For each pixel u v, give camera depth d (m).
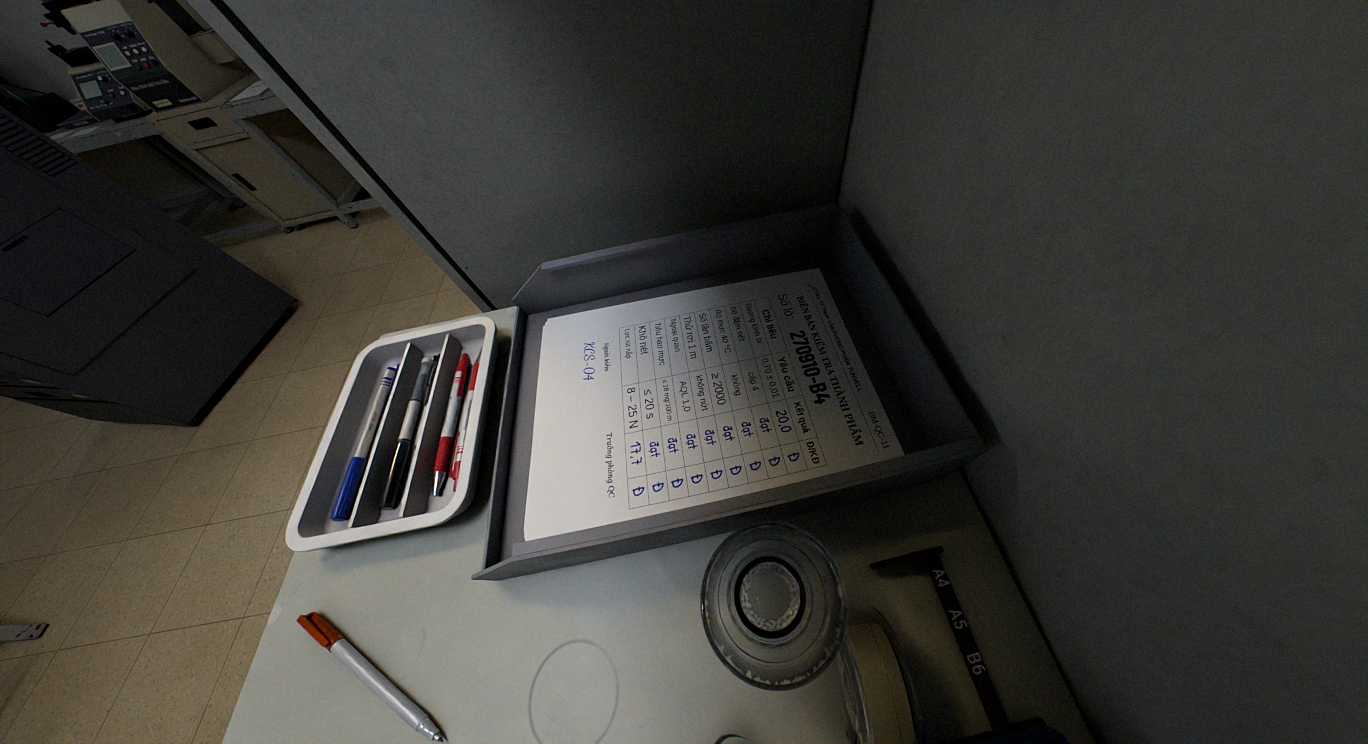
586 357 0.352
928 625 0.223
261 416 1.328
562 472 0.293
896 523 0.258
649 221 0.387
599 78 0.273
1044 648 0.211
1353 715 0.098
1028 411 0.204
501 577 0.248
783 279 0.385
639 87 0.283
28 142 0.952
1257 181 0.101
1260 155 0.099
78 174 1.036
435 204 0.326
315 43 0.223
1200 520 0.130
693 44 0.266
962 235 0.230
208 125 1.546
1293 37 0.089
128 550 1.081
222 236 1.960
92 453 1.300
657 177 0.348
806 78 0.299
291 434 1.272
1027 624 0.218
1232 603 0.124
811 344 0.339
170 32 1.388
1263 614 0.116
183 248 1.260
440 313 1.542
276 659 0.239
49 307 0.988
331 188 1.918
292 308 1.656
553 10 0.235
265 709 0.224
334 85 0.242
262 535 1.077
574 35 0.248
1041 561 0.212
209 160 1.653
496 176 0.317
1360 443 0.091
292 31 0.216
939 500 0.263
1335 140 0.086
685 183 0.359
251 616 0.954
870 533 0.256
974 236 0.220
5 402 1.494
